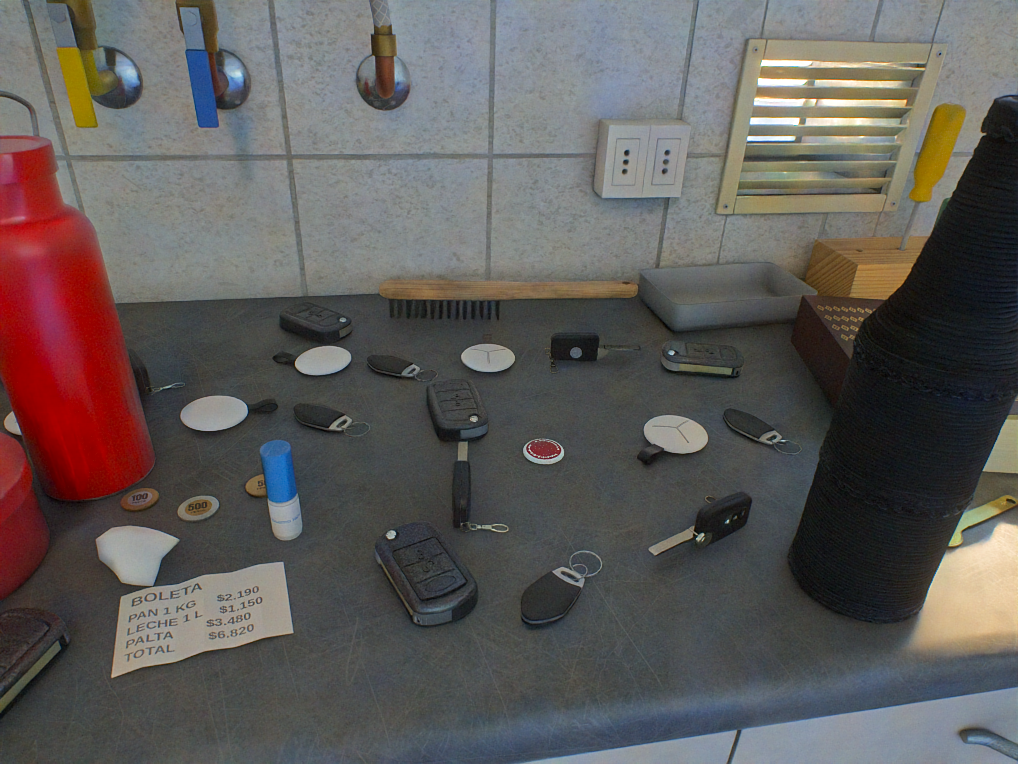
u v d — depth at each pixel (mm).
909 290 350
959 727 493
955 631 416
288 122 703
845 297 714
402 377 647
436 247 794
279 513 448
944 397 338
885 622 409
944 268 331
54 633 373
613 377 661
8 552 406
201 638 388
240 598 416
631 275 854
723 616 419
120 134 682
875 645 405
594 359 686
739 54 747
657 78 744
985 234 318
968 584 449
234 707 357
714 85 759
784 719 394
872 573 395
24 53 636
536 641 399
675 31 724
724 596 433
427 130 730
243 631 396
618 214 812
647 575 445
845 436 383
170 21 644
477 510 493
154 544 426
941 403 340
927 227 894
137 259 743
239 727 348
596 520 488
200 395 608
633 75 739
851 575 402
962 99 817
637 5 706
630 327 755
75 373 442
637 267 850
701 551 466
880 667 397
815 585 422
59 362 434
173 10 640
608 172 751
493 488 514
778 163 809
